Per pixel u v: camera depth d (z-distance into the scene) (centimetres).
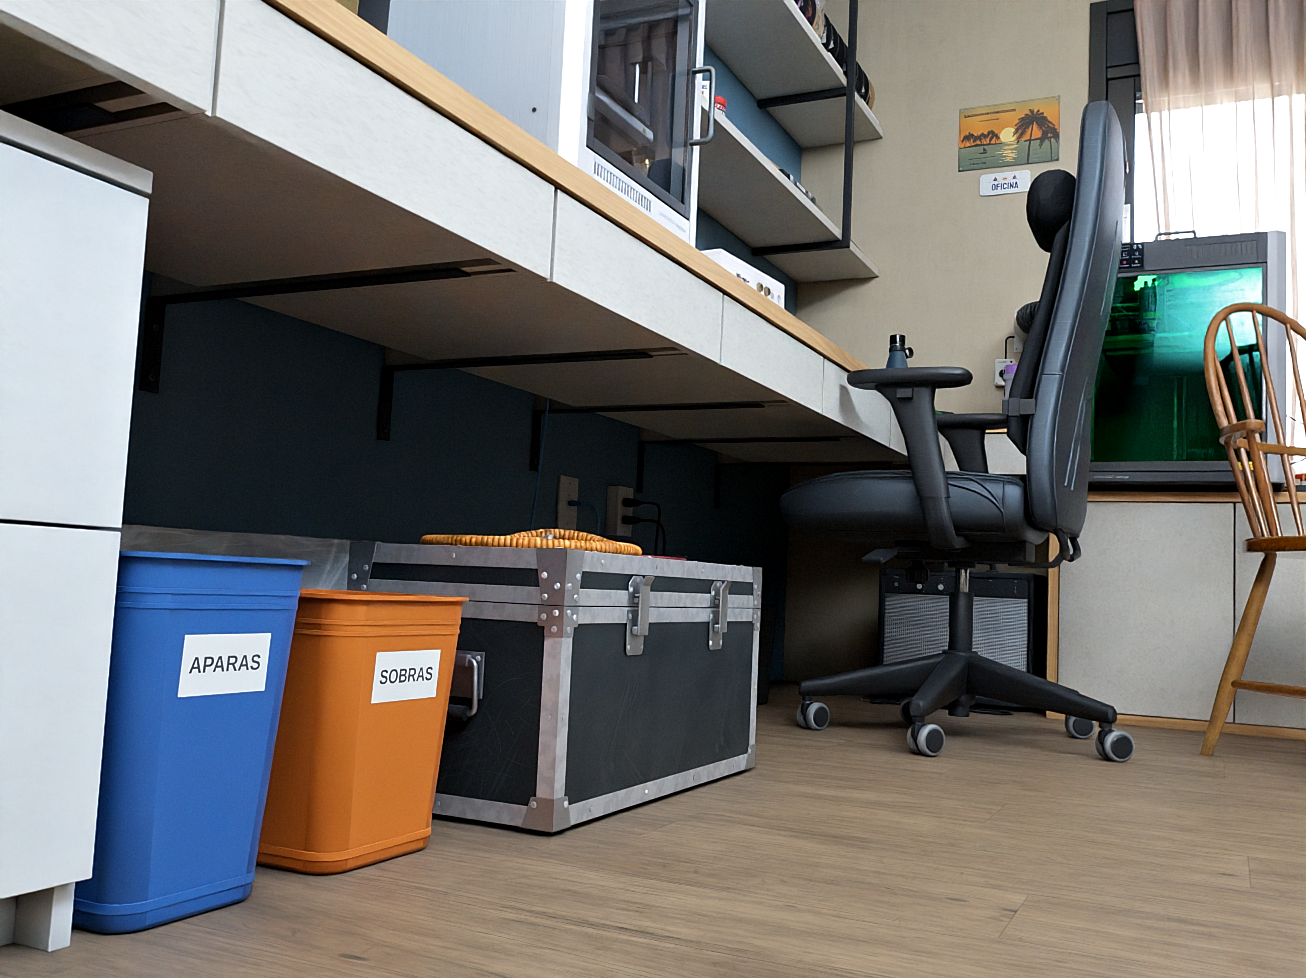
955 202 384.8
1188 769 217.4
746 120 363.4
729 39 331.5
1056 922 108.2
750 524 367.4
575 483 267.0
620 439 288.7
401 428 212.2
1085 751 237.4
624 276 151.0
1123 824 158.9
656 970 89.4
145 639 91.9
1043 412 225.3
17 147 83.8
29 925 88.4
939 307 383.7
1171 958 98.6
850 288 397.7
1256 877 130.5
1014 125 378.3
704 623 173.1
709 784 176.1
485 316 165.3
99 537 88.7
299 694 113.6
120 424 90.4
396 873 115.0
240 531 177.6
